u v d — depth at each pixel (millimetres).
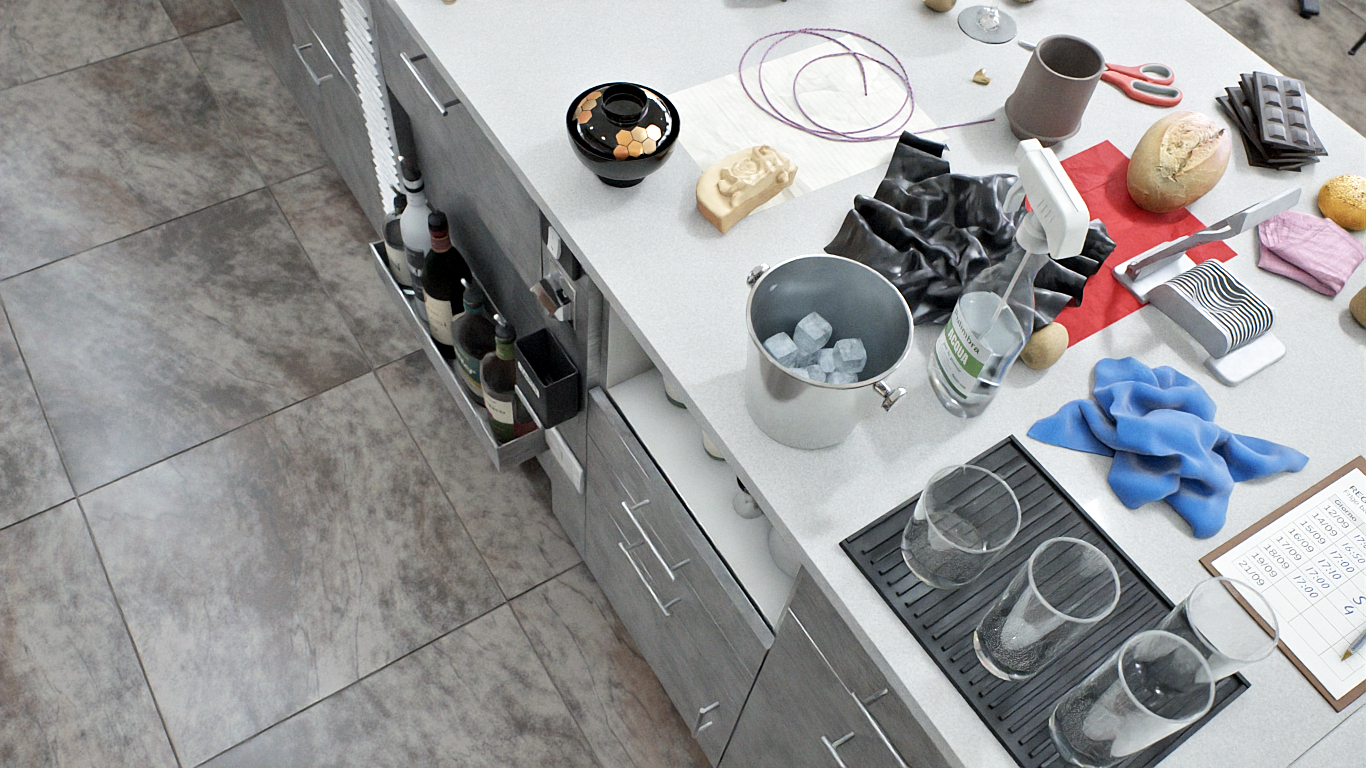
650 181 1210
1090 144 1294
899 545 973
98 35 2738
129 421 2135
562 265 1289
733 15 1381
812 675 1176
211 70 2696
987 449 1036
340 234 2434
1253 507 1030
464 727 1853
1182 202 1208
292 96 2512
